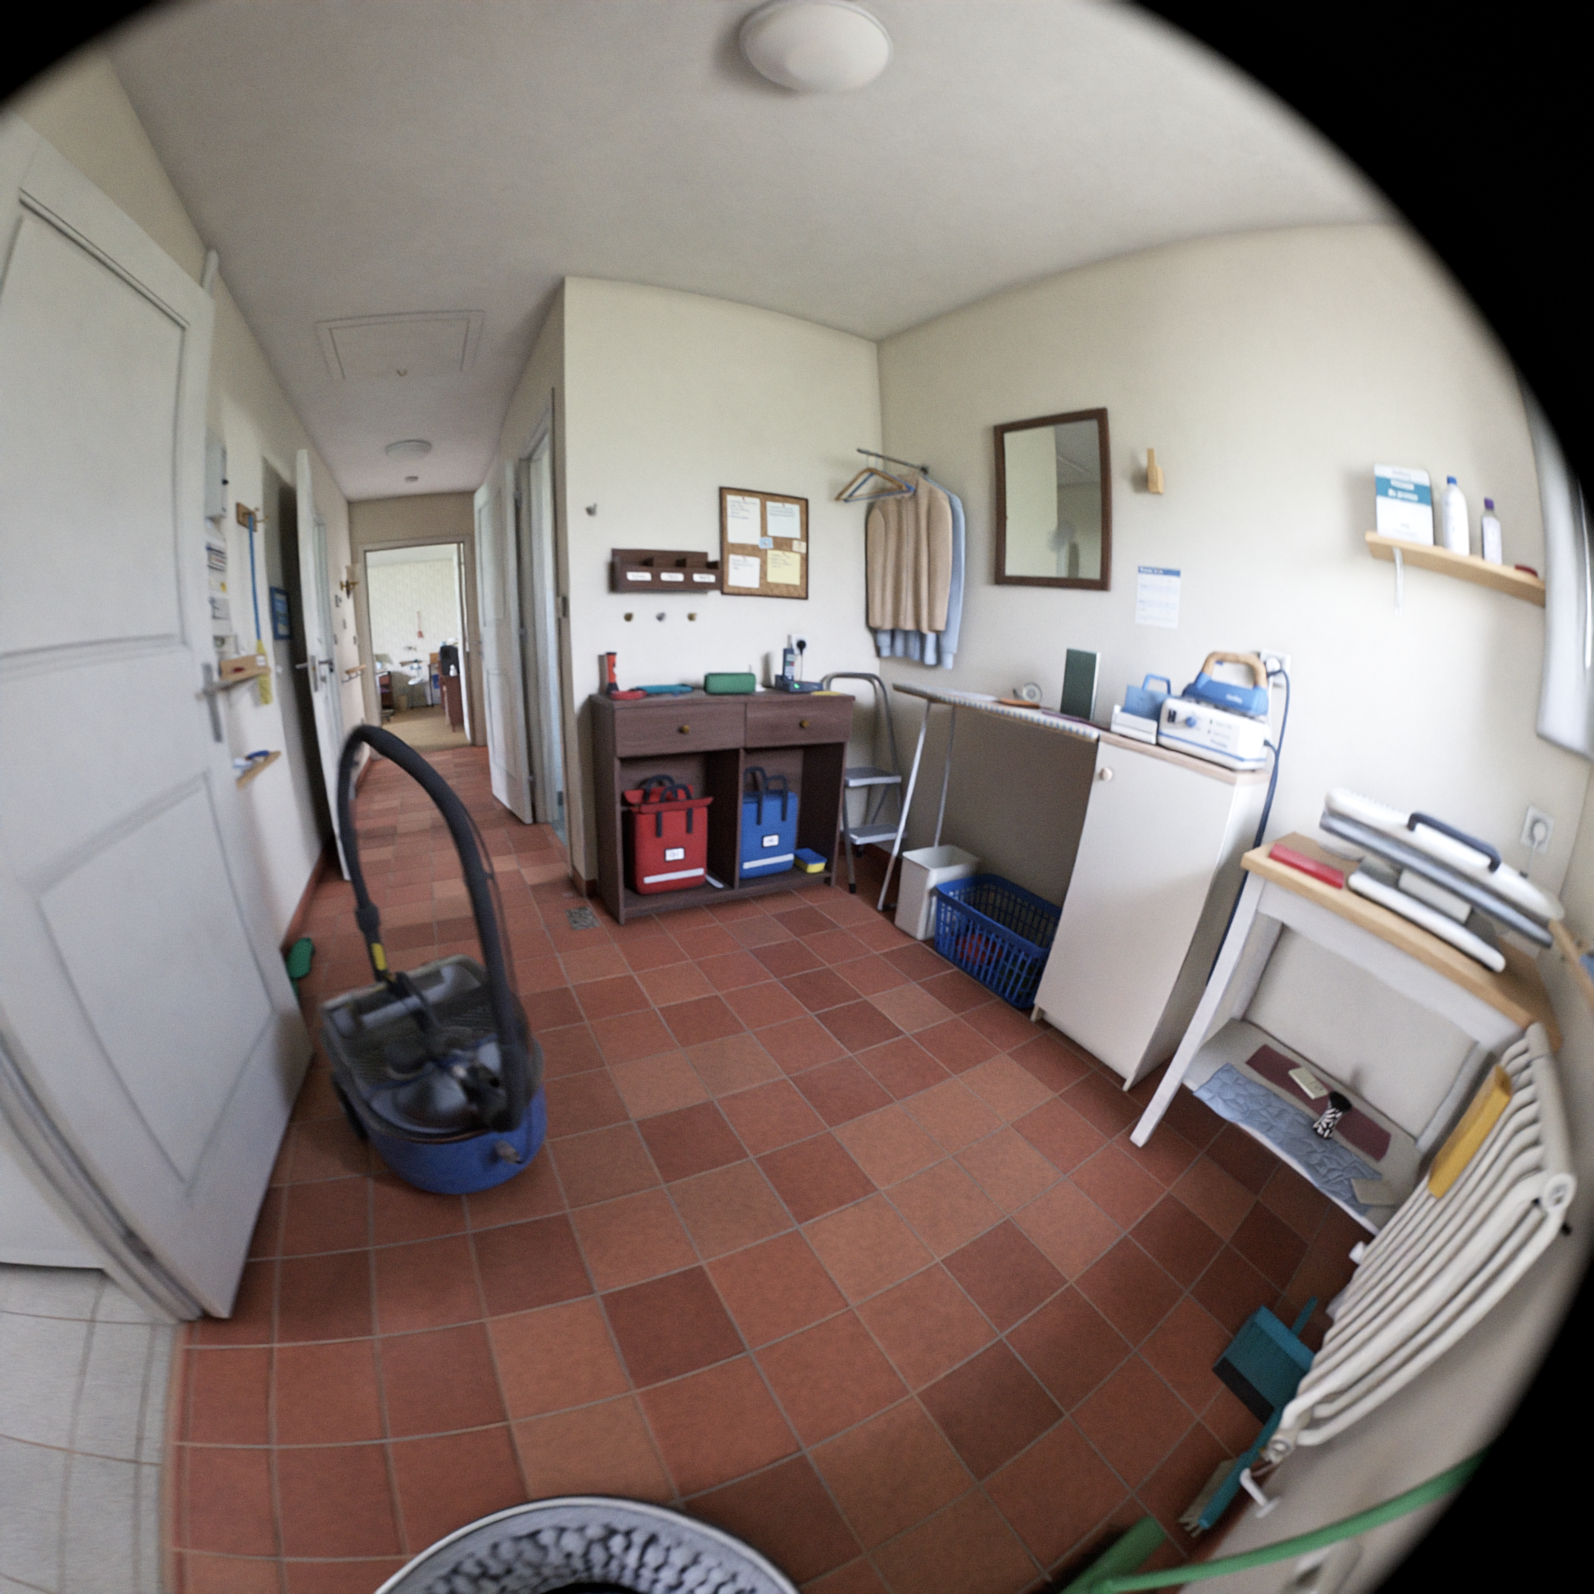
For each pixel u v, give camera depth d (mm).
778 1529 508
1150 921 1139
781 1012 1702
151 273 450
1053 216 684
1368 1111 681
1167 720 1028
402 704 8960
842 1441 630
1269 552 813
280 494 2112
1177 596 1129
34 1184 539
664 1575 375
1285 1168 843
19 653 486
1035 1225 944
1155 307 741
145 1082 742
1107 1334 678
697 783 2408
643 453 1812
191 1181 810
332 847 3101
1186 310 661
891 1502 518
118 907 738
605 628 2048
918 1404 665
